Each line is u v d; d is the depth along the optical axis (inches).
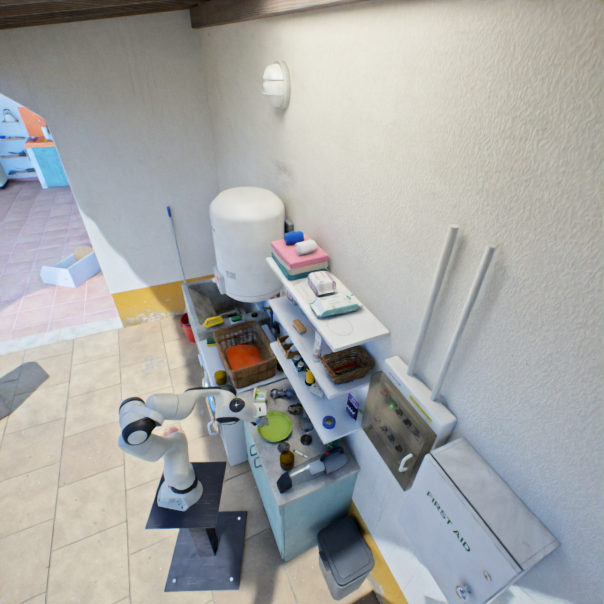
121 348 147.99
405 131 39.04
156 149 124.93
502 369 34.48
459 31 30.34
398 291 47.14
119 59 107.33
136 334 155.39
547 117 25.59
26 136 303.52
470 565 36.81
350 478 75.53
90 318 163.39
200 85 119.79
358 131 47.02
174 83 116.44
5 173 309.01
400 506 61.06
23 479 102.56
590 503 29.40
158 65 112.07
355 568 73.57
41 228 240.23
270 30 64.44
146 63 110.54
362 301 56.65
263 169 86.14
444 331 40.77
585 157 24.00
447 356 39.49
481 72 29.38
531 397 32.23
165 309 162.67
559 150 25.37
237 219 68.14
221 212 69.09
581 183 24.58
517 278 30.75
